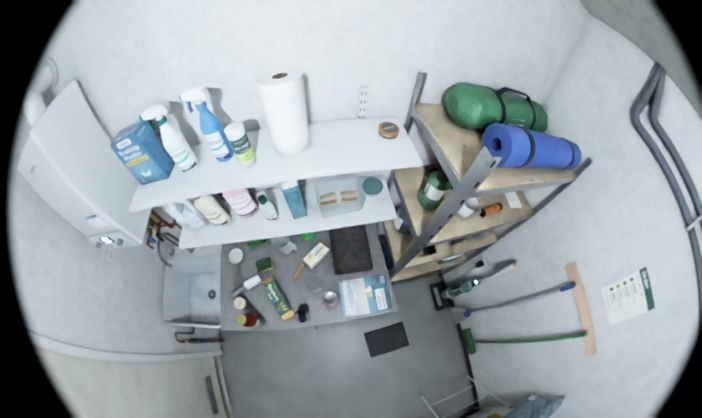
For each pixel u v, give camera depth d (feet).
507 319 3.732
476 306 4.981
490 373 4.015
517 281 3.522
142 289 2.397
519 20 1.184
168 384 2.062
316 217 2.764
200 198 1.959
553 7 0.862
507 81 1.986
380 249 4.105
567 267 2.255
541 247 2.906
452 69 1.839
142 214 1.766
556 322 2.352
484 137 1.707
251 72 1.456
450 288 5.496
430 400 4.524
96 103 0.657
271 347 5.085
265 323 3.104
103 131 0.910
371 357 5.289
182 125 1.591
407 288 6.565
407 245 3.848
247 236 2.504
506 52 1.599
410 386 4.812
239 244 3.813
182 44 0.911
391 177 3.233
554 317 2.425
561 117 2.074
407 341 5.616
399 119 2.400
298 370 4.827
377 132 2.109
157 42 0.739
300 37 1.316
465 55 1.677
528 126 1.907
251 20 1.034
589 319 1.614
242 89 1.570
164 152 1.453
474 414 3.941
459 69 1.840
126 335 1.491
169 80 1.115
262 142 1.897
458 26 1.370
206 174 1.631
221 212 2.307
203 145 1.836
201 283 4.198
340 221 2.769
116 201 1.255
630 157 1.011
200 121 1.292
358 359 5.229
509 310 3.700
